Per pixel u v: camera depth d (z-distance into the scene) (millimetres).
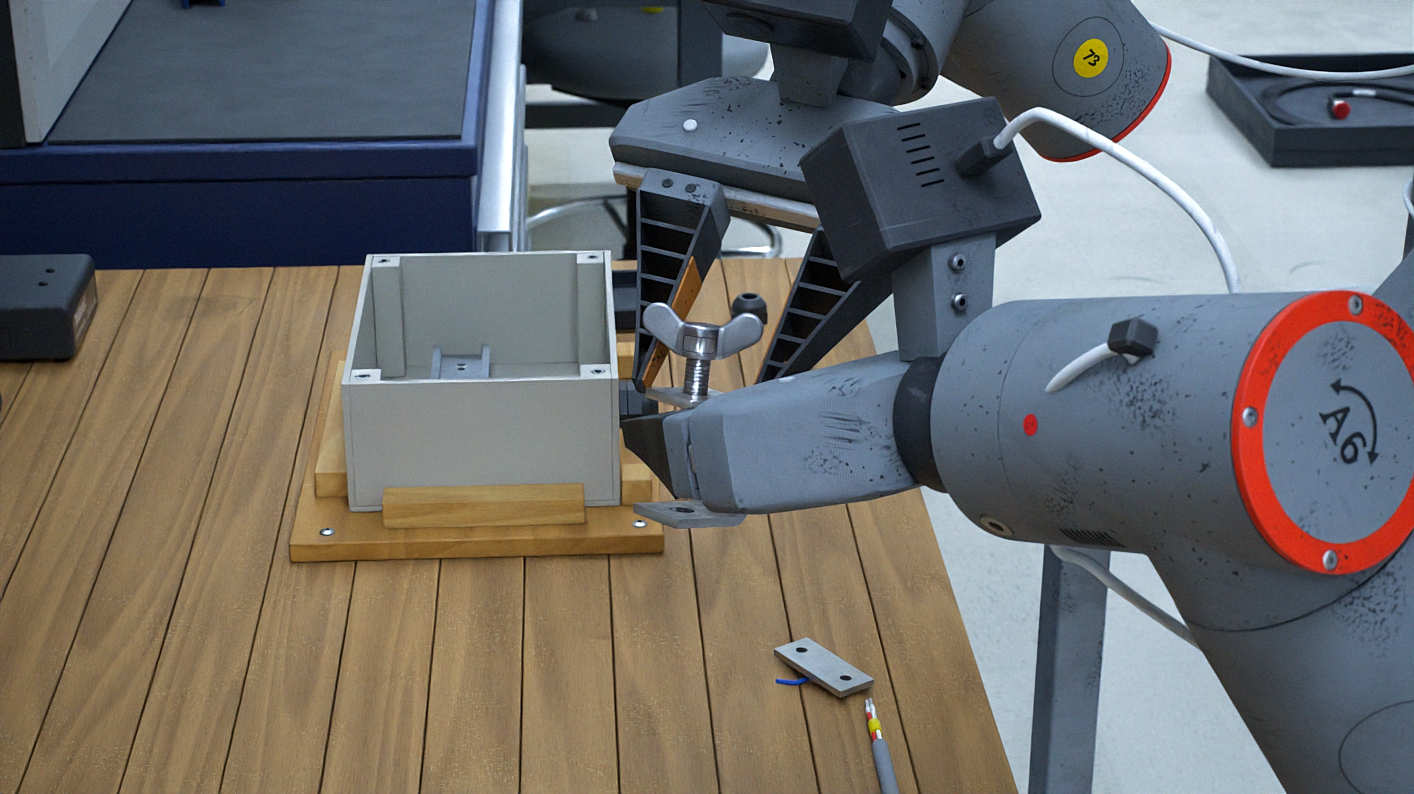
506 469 1315
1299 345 655
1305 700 698
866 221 774
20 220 1756
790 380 811
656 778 1099
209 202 1759
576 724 1142
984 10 1060
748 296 1611
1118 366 690
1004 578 3170
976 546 3254
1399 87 5087
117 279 1679
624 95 3287
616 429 1309
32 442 1432
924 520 1340
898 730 1138
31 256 1601
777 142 977
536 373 1488
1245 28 5690
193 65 1920
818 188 793
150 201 1756
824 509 1352
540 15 4050
